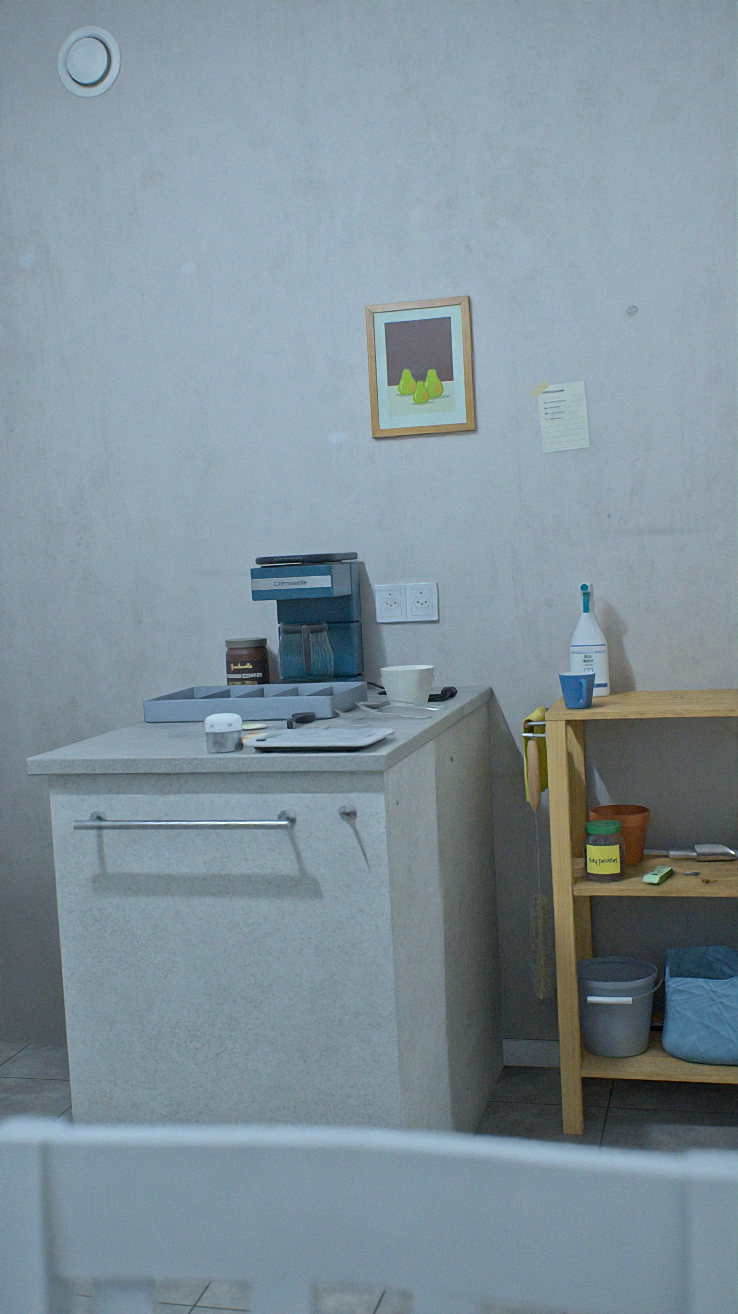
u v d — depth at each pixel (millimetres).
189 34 3257
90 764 2364
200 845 2349
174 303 3326
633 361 3072
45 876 3553
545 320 3111
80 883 2412
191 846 2353
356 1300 2287
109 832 2389
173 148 3292
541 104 3071
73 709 3491
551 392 3122
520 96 3081
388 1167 716
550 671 3181
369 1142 721
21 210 3403
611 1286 683
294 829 2304
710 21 2968
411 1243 716
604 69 3031
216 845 2341
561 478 3135
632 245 3050
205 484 3348
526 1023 3271
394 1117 2306
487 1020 3093
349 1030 2312
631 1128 2897
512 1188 695
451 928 2742
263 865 2323
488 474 3175
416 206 3160
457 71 3110
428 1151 709
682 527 3078
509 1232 698
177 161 3292
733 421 3030
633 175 3036
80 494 3433
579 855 3158
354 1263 725
